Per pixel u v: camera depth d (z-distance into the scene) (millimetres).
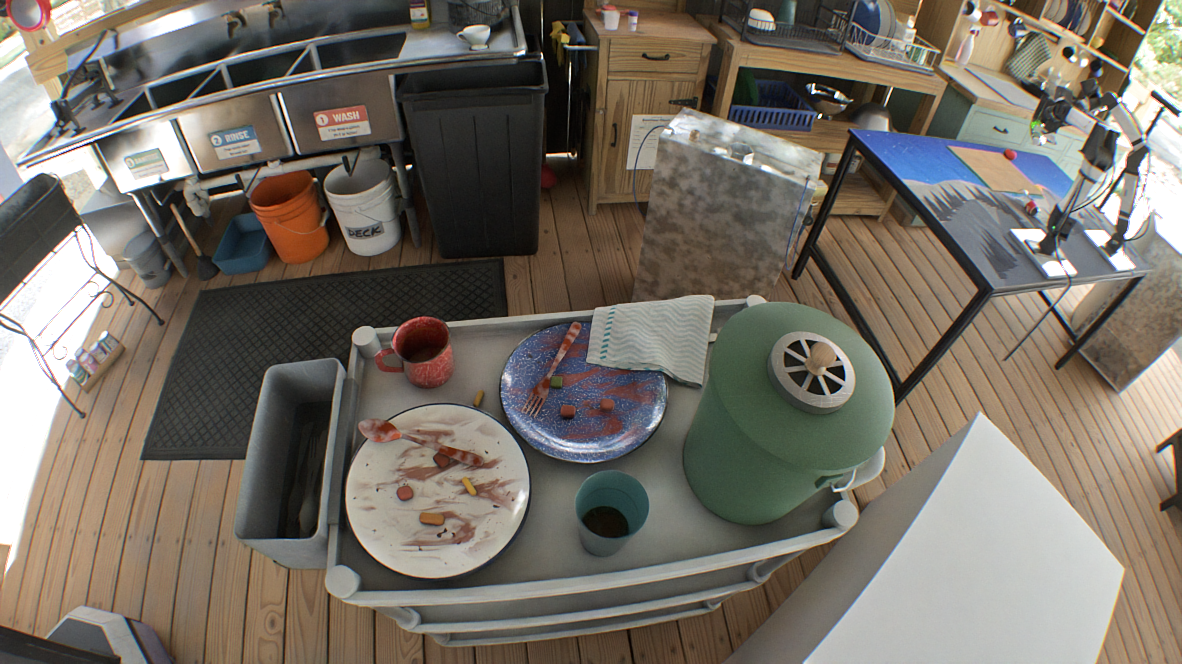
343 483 657
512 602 888
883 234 2428
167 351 1837
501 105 1581
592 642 1252
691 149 1295
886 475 1557
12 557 1160
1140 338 1542
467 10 1673
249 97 1462
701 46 1766
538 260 2194
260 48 1789
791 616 1077
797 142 2060
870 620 743
